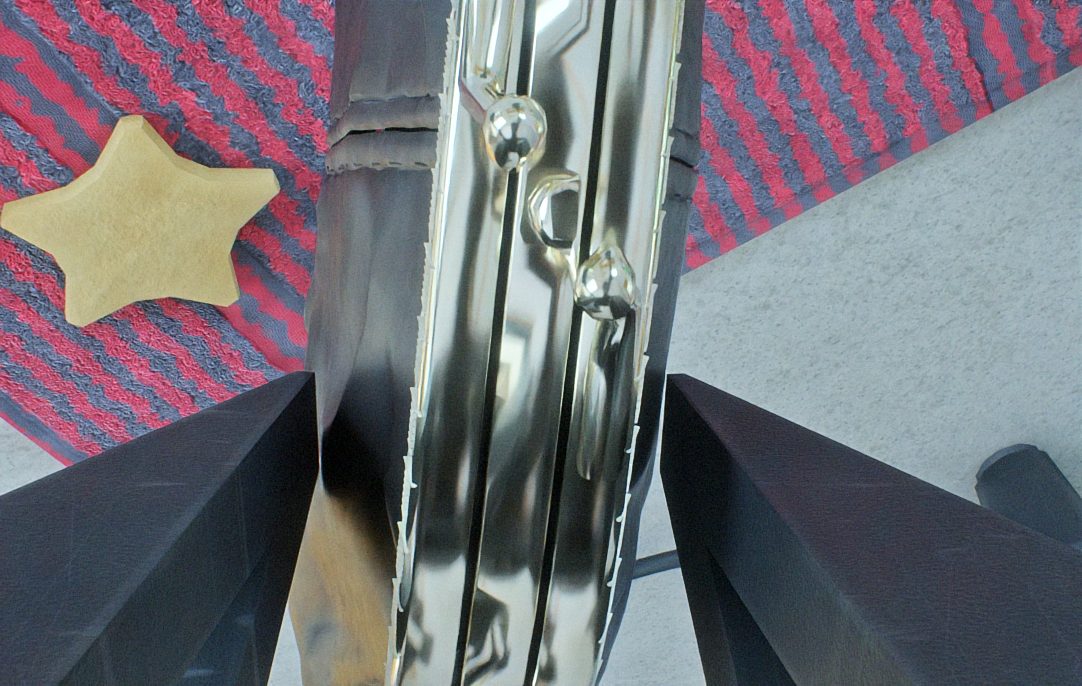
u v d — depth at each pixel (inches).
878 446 21.45
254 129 14.69
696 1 5.46
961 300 19.65
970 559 3.92
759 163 16.77
